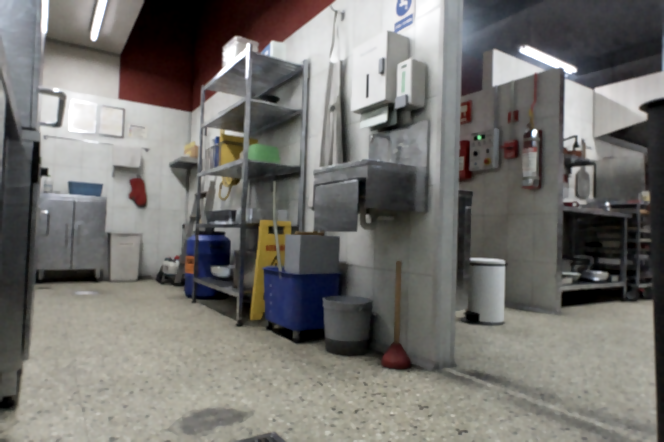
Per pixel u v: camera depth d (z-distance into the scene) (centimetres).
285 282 230.0
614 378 183.4
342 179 191.0
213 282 310.3
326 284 231.2
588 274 416.3
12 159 132.9
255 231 352.5
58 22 413.8
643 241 453.9
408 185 188.9
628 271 444.1
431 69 196.7
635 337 267.1
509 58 429.8
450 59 193.8
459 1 197.2
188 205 521.1
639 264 431.2
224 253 367.6
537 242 362.1
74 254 432.2
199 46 515.0
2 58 73.4
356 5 248.1
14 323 132.8
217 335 236.0
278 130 325.3
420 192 192.8
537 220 363.0
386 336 214.0
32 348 199.0
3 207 127.2
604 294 493.6
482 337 252.9
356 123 243.0
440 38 192.7
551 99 357.5
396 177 185.2
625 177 487.4
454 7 195.5
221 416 132.3
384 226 219.0
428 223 194.0
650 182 78.8
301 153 285.3
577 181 492.7
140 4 375.6
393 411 140.7
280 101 324.7
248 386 159.1
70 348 201.1
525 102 377.0
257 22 370.4
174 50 519.0
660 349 76.4
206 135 464.2
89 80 470.1
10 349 132.2
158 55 509.1
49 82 450.2
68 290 384.7
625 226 434.2
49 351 195.2
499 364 198.5
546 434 127.6
